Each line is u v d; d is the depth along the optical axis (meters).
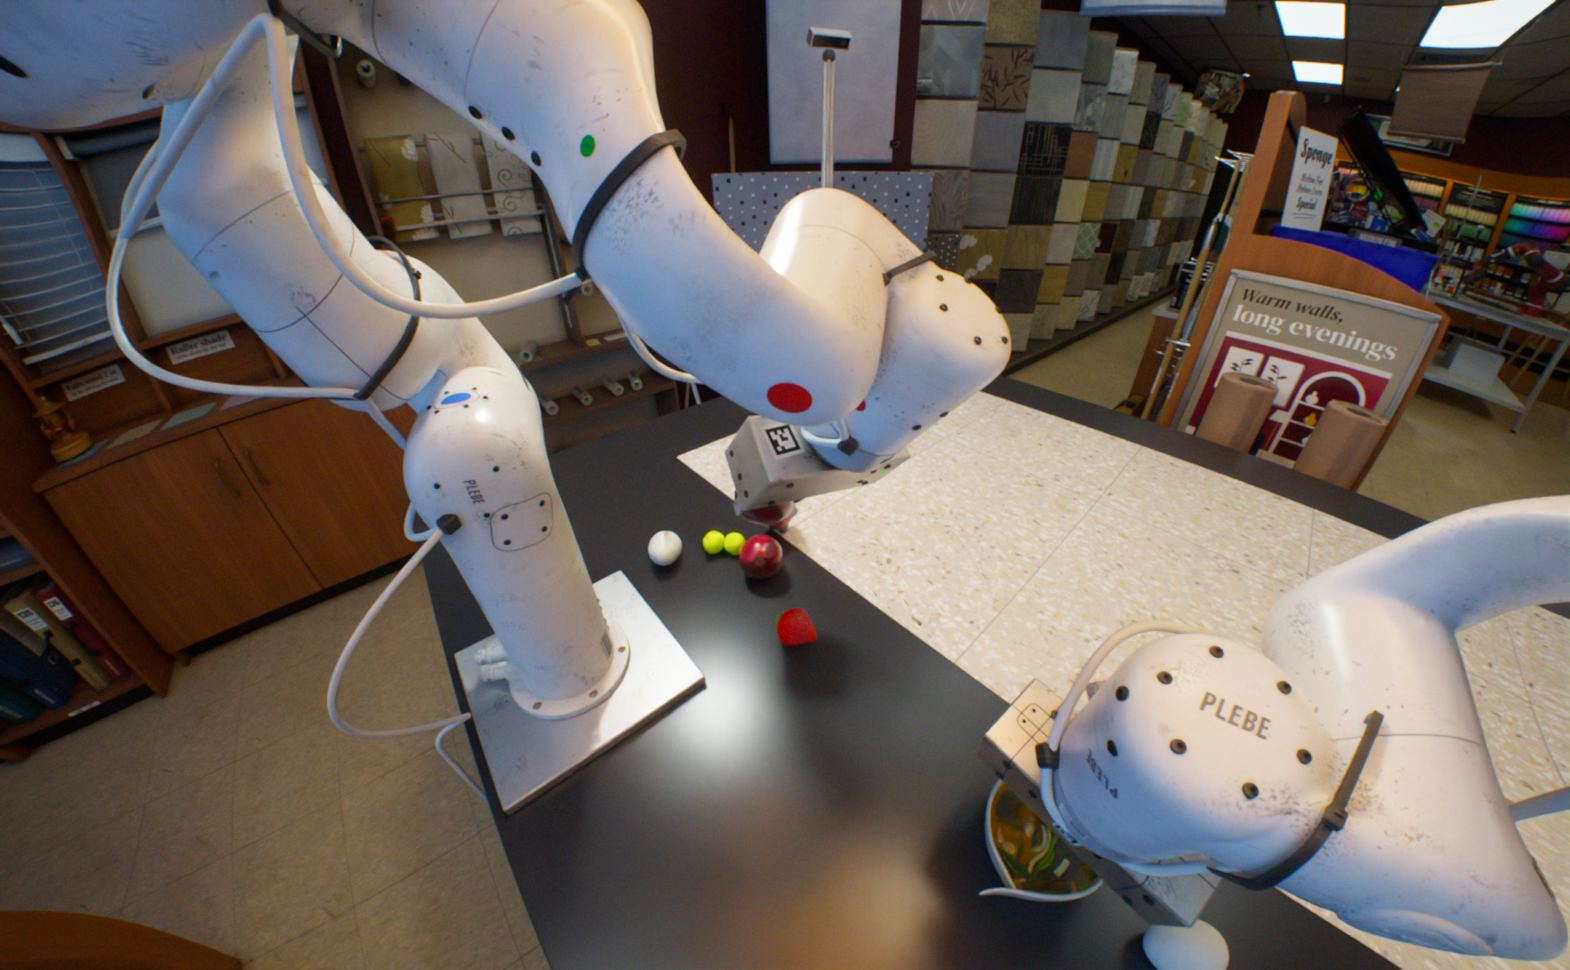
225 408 1.201
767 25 1.695
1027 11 2.081
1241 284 0.970
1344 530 0.653
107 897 0.696
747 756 0.416
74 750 0.946
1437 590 0.138
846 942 0.298
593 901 0.317
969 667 0.490
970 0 1.837
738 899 0.322
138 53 0.092
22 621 0.926
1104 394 3.129
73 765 0.911
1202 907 0.195
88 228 0.880
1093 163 3.347
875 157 1.920
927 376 0.244
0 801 0.820
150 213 1.020
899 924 0.306
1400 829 0.104
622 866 0.339
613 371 2.316
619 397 2.168
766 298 0.172
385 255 0.298
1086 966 0.273
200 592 1.252
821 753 0.418
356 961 0.733
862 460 0.318
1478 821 0.094
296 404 1.292
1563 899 0.236
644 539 0.679
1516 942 0.084
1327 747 0.132
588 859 0.342
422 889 0.875
